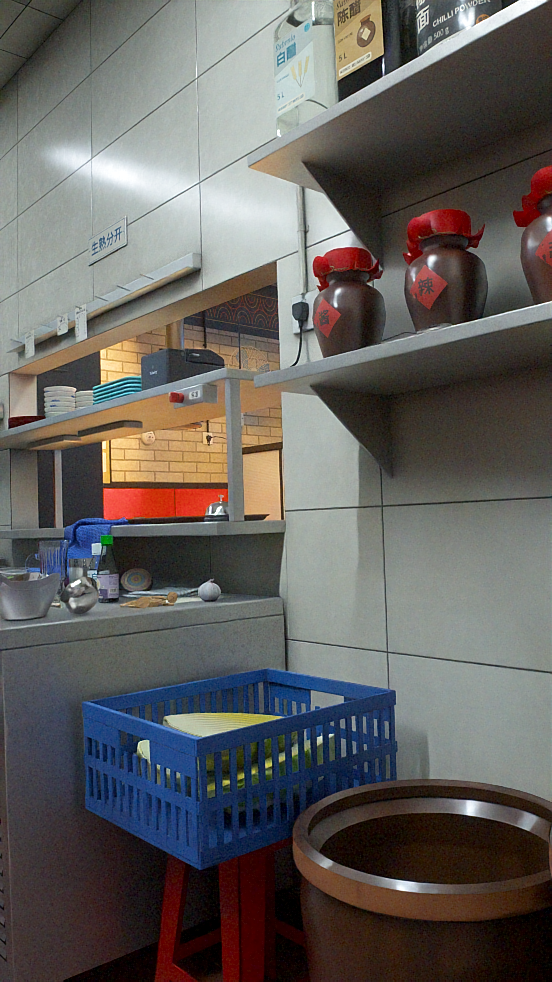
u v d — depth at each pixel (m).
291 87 1.440
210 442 5.832
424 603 1.544
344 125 1.350
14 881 1.384
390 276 1.612
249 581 1.953
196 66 2.137
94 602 1.603
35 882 1.409
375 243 1.611
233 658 1.733
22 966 1.382
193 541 2.134
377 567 1.637
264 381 1.462
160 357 2.087
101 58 2.545
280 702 1.726
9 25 2.774
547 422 1.346
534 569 1.363
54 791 1.444
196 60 2.138
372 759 1.432
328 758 1.360
